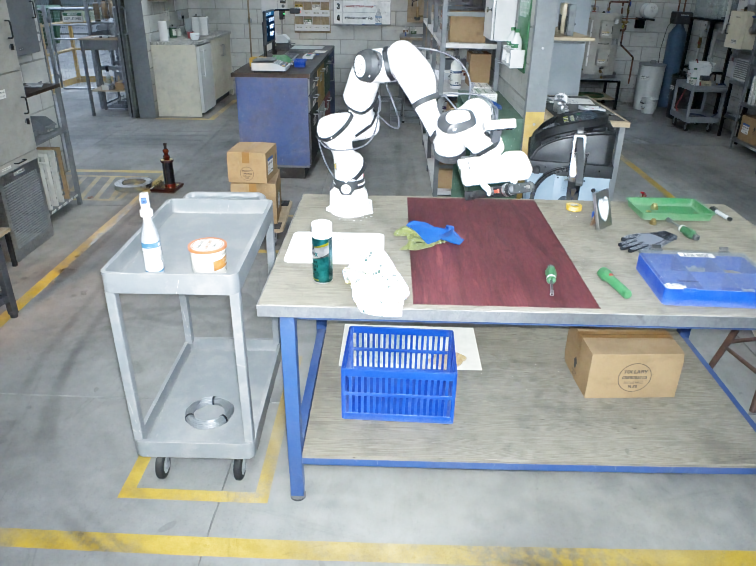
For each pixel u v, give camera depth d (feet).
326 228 5.991
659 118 27.288
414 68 6.215
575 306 5.870
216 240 6.549
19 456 7.692
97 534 6.642
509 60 12.218
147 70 24.925
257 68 17.204
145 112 25.674
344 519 6.902
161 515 6.903
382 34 29.649
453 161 6.279
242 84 17.195
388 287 5.924
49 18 29.511
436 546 6.587
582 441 7.091
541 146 10.078
